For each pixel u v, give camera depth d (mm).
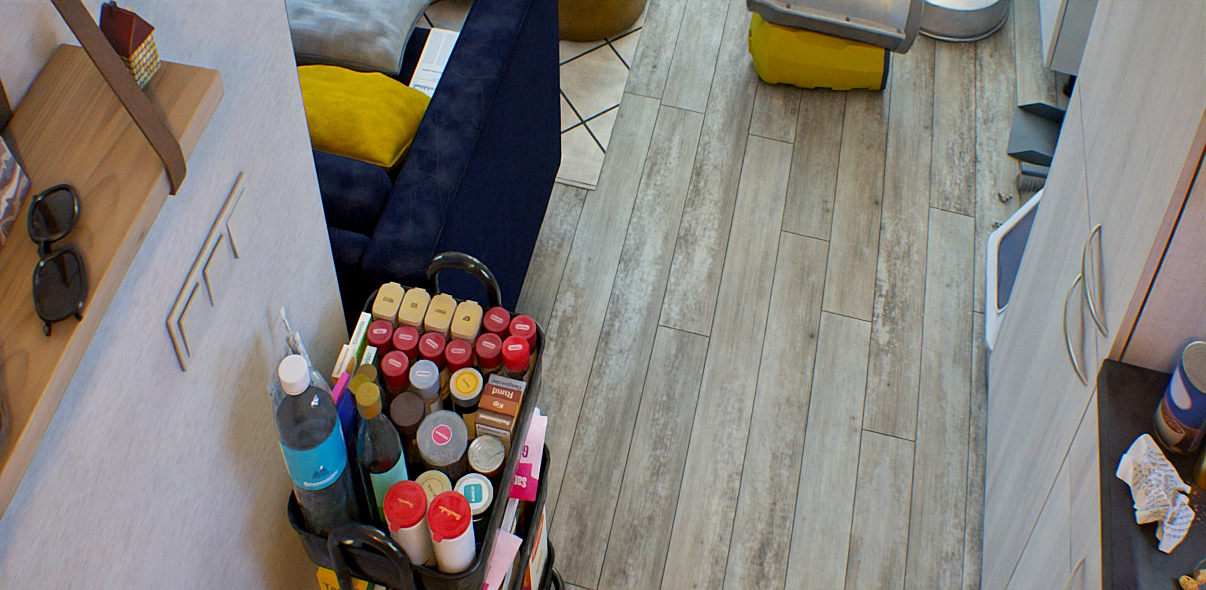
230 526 1602
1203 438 1470
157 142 929
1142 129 1517
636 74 3289
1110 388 1519
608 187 3037
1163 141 1411
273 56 1522
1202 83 1274
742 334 2768
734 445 2592
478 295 2284
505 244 2438
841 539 2457
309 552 1645
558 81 2717
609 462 2566
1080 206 1832
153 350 1322
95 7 1094
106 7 965
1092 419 1583
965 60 3352
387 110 2252
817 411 2644
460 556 1557
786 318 2796
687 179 3056
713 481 2540
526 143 2487
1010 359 2245
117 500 1280
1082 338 1707
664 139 3140
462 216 2098
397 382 1737
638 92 3246
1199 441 1445
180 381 1400
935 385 2685
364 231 2037
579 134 3141
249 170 1507
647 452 2582
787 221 2975
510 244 2483
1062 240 1933
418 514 1537
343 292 2012
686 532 2468
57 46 1042
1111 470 1444
